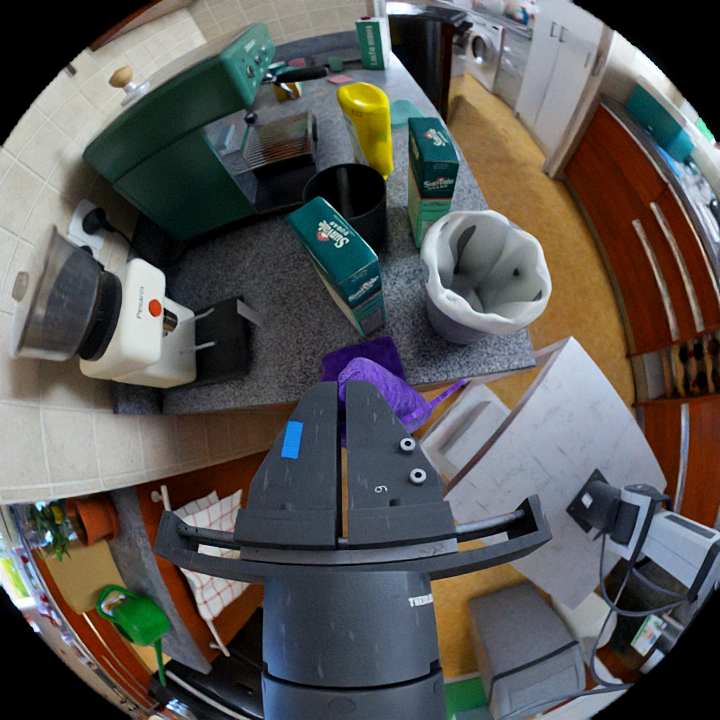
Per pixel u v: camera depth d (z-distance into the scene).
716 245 0.280
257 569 0.073
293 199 0.403
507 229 0.240
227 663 0.577
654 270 0.722
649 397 0.936
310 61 0.554
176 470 0.439
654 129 0.319
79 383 0.254
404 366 0.374
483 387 0.969
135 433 0.357
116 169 0.205
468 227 0.264
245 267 0.426
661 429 0.782
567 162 1.097
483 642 0.664
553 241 1.227
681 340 0.629
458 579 1.053
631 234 0.823
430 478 0.101
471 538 0.093
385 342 0.376
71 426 0.227
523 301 0.256
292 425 0.124
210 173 0.292
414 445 0.111
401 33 0.685
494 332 0.231
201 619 0.448
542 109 1.011
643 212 0.673
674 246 0.539
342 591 0.057
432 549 0.079
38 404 0.172
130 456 0.333
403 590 0.061
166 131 0.192
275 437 0.940
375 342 0.378
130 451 0.336
